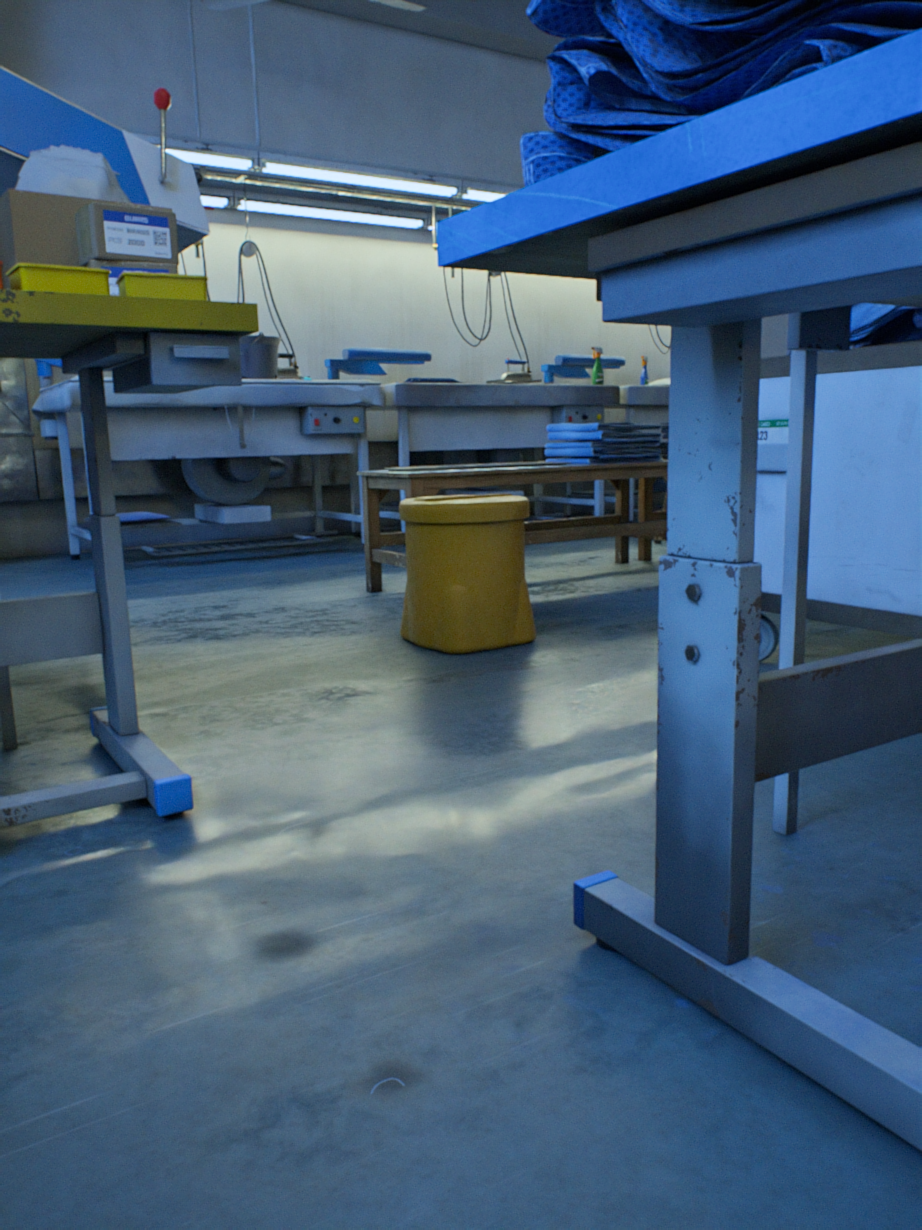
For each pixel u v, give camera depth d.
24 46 4.726
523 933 1.092
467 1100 0.819
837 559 2.004
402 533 3.596
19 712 2.059
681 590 0.889
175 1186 0.732
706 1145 0.761
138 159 1.969
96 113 4.939
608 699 2.049
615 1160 0.747
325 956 1.054
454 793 1.528
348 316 5.834
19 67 4.728
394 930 1.106
